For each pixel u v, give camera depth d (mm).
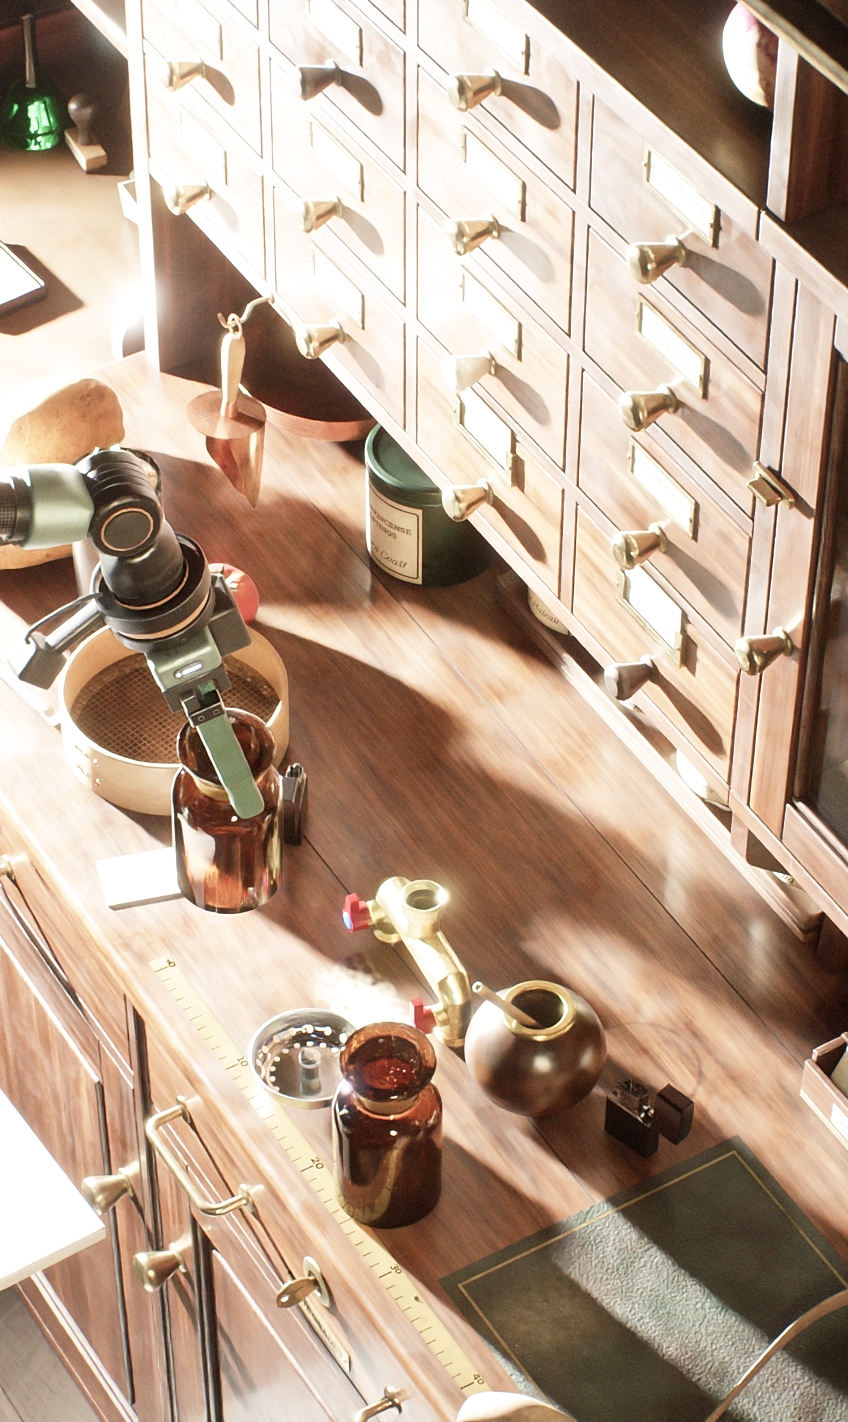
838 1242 2280
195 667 2085
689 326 2090
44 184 3154
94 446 2785
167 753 2576
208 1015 2418
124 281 3053
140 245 2834
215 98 2591
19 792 2567
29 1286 3193
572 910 2486
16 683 2637
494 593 2715
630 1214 2297
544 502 2354
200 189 2665
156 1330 2831
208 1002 2427
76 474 2019
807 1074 2345
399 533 2688
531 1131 2347
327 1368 2460
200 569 2073
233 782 2156
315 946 2463
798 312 1973
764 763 2213
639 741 2577
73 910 2495
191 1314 2728
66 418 2764
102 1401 3112
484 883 2504
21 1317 3330
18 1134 2342
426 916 2371
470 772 2581
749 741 2221
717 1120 2353
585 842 2532
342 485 2803
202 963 2452
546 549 2378
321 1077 2364
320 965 2450
